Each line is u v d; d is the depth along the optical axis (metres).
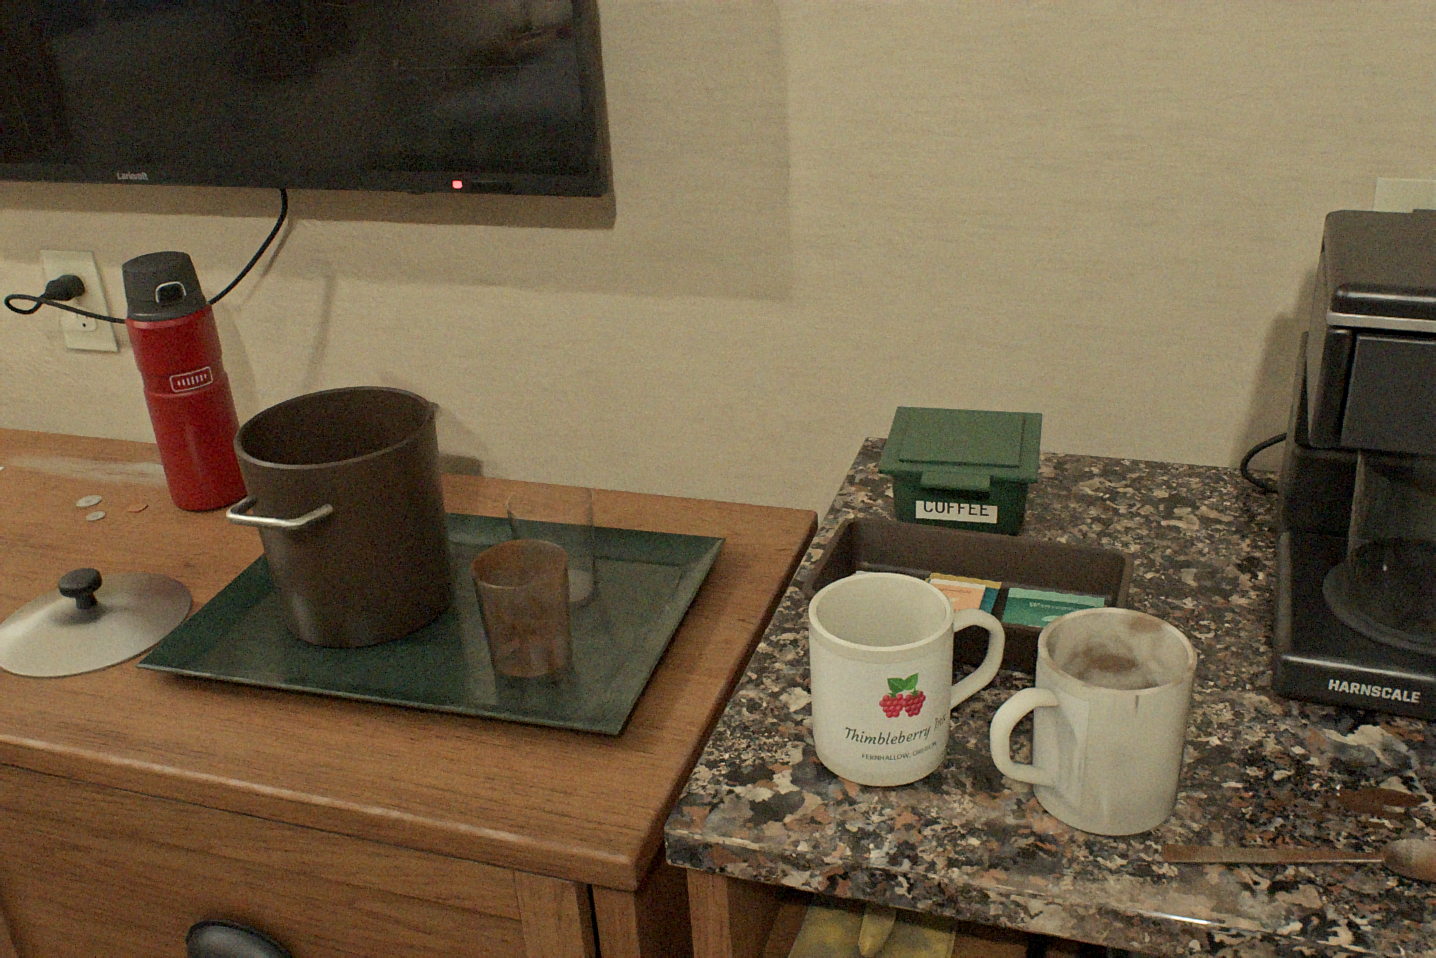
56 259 1.429
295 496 0.999
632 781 0.909
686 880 0.994
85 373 1.496
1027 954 0.863
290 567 1.039
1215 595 0.930
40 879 1.081
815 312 1.191
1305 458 0.908
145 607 1.124
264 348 1.401
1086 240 1.089
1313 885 0.680
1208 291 1.077
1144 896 0.681
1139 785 0.703
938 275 1.141
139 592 1.143
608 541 1.184
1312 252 1.039
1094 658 0.758
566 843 0.857
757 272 1.191
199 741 0.974
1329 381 0.735
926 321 1.162
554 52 1.077
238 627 1.105
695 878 0.787
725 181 1.162
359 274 1.323
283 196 1.278
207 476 1.290
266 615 1.119
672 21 1.114
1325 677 0.795
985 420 1.060
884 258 1.149
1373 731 0.788
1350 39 0.965
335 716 0.993
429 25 1.100
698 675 1.016
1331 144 1.000
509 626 1.084
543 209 1.229
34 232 1.428
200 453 1.279
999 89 1.057
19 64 1.244
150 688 1.038
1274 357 1.084
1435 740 0.777
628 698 0.963
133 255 1.400
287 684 0.999
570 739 0.954
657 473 1.319
